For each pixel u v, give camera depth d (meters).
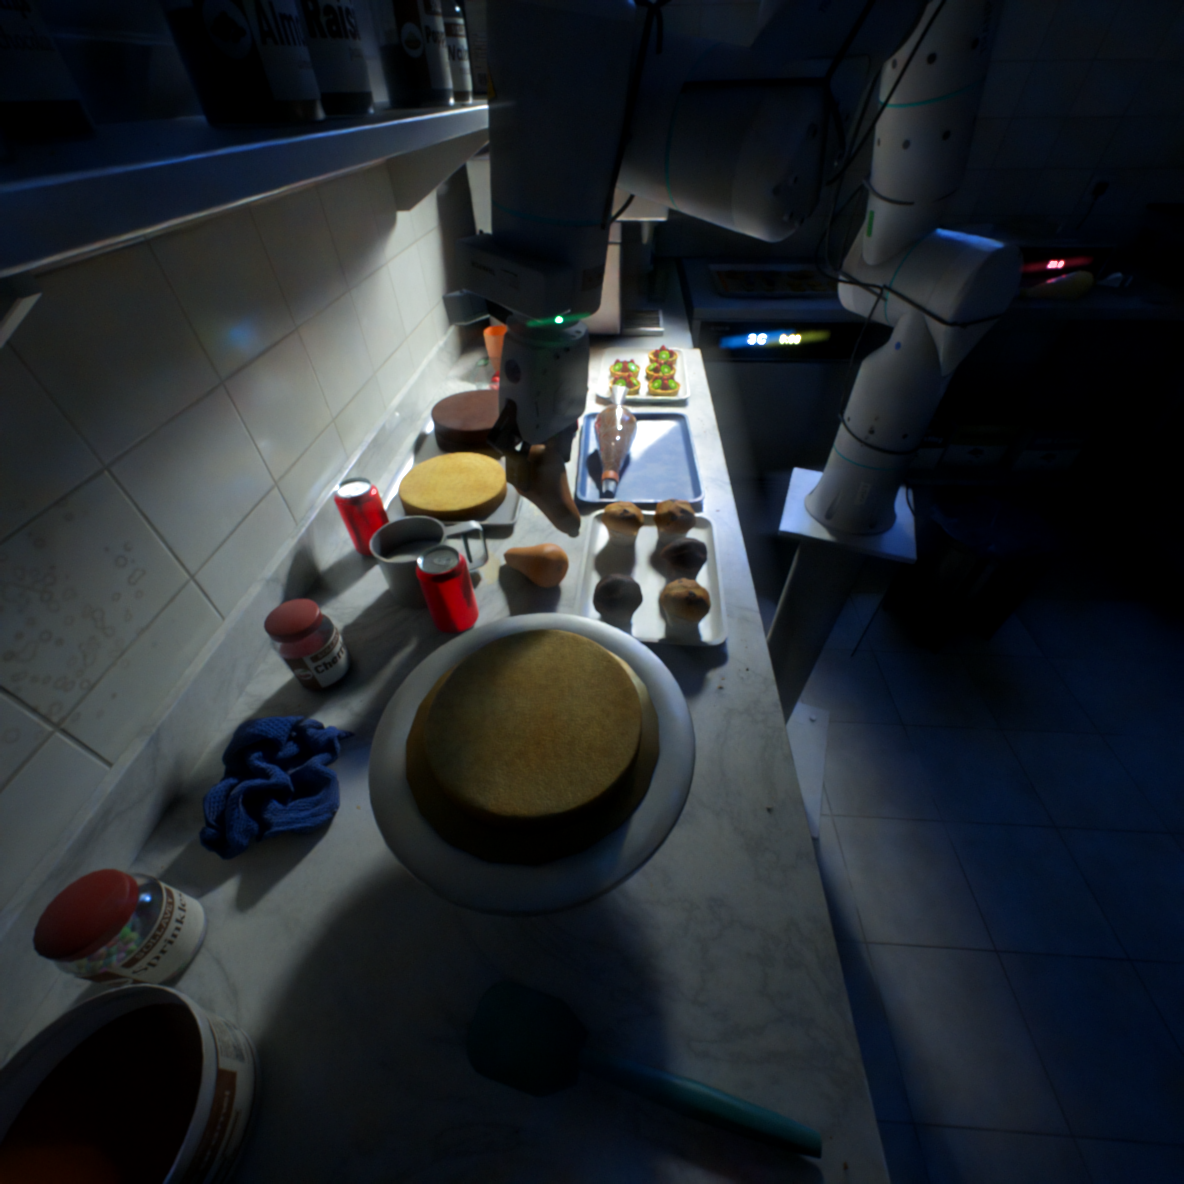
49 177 0.200
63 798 0.476
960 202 2.118
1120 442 2.479
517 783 0.425
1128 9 1.734
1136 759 1.543
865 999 1.148
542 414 0.509
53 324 0.455
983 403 2.690
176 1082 0.359
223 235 0.640
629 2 0.323
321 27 0.451
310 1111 0.397
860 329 1.807
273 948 0.473
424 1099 0.401
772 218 0.372
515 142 0.356
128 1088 0.358
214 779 0.589
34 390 0.442
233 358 0.663
